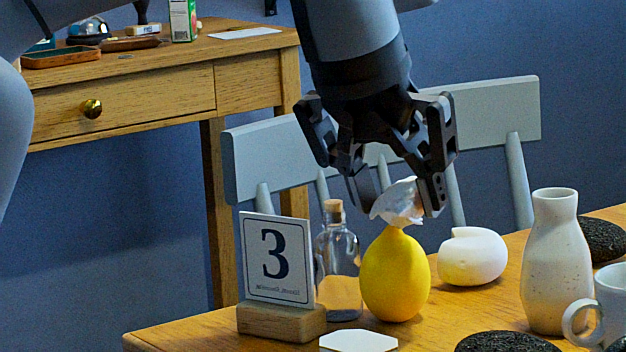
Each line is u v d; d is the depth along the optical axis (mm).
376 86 1193
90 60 2430
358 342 1179
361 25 1172
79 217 2816
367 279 1300
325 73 1198
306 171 1668
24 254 2768
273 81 2602
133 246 2887
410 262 1292
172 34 2552
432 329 1298
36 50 2559
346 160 1270
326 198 1679
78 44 2597
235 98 2567
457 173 3280
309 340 1287
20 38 1102
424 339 1275
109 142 2825
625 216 1593
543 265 1242
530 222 1780
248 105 2583
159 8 2836
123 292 2891
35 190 2760
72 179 2796
